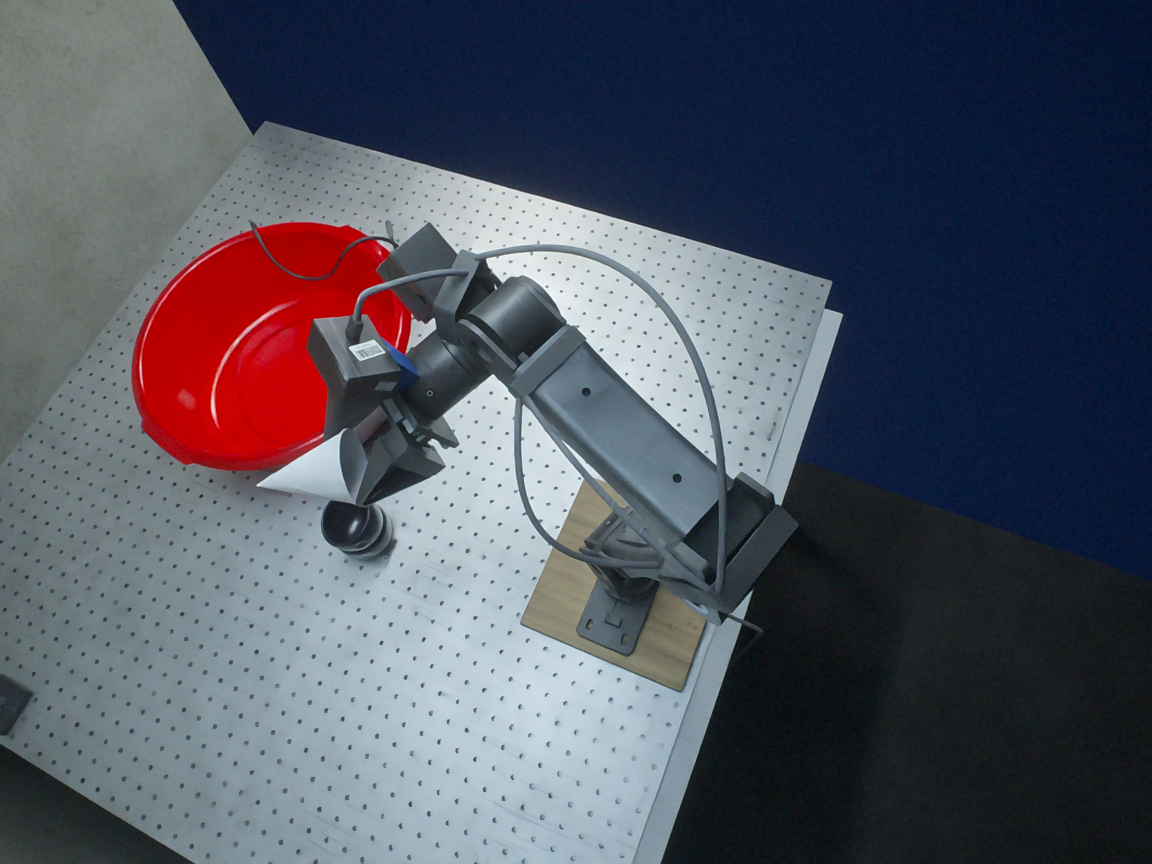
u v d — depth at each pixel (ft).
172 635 3.157
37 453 3.589
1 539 3.404
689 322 3.645
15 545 3.386
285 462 2.996
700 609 1.910
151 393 3.197
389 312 3.670
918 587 5.907
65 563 3.331
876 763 5.389
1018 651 5.644
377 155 4.273
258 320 3.807
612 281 3.780
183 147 4.335
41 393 3.985
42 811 3.866
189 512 3.400
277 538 3.314
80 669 3.119
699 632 2.974
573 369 1.742
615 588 2.738
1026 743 5.367
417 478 2.152
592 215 3.972
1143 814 5.107
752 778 5.408
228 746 2.948
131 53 3.812
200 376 3.608
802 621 5.861
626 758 2.834
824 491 6.303
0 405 3.778
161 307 3.356
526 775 2.833
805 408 3.418
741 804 5.340
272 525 3.342
